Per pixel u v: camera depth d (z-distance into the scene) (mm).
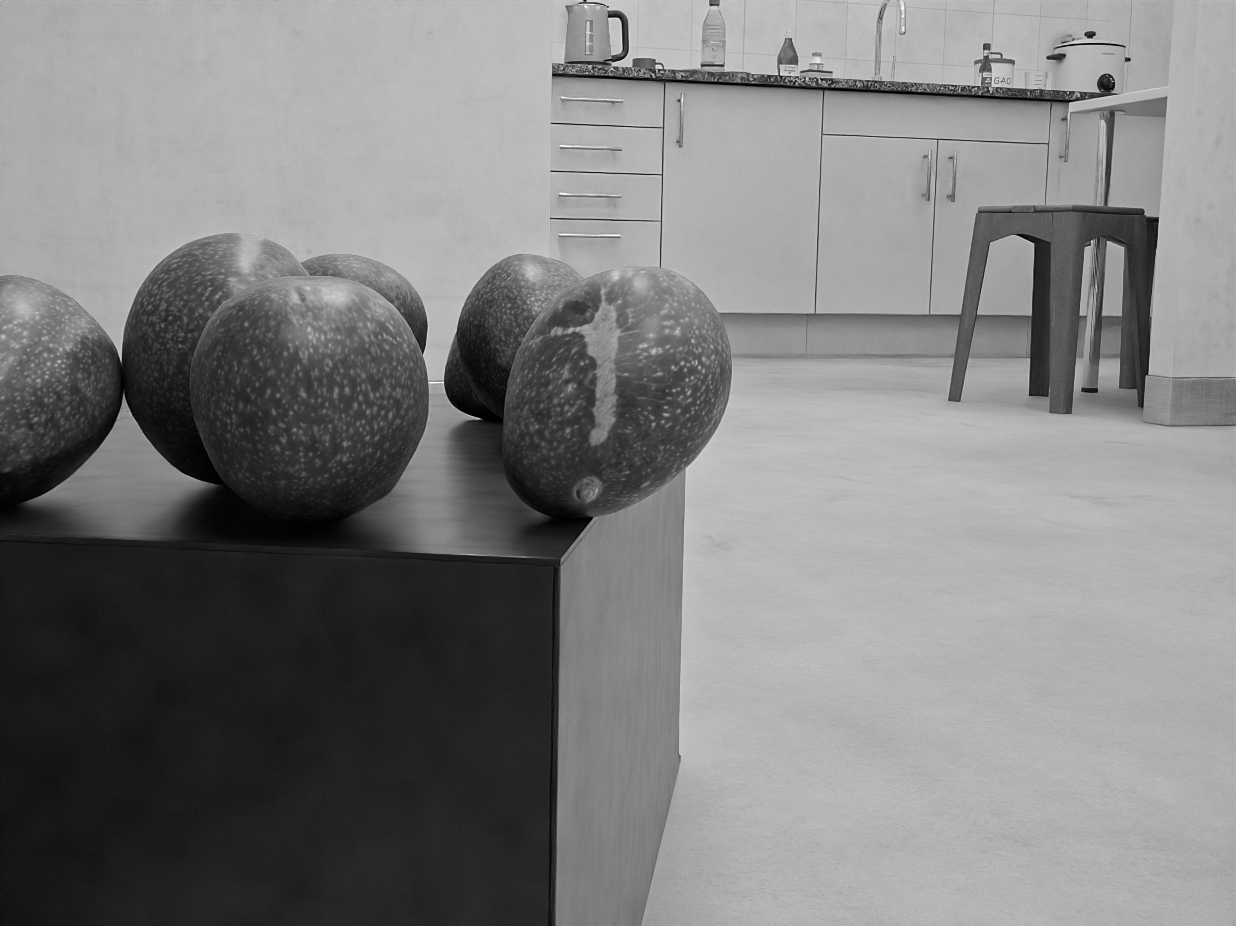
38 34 2380
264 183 2504
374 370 432
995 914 747
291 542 447
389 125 2546
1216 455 2587
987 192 4978
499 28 2573
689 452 490
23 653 456
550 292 660
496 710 439
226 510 500
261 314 426
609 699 562
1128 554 1685
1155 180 5142
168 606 448
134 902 463
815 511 1934
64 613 453
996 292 5039
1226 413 3073
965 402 3481
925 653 1243
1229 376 3067
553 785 440
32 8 2372
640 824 705
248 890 457
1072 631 1327
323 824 451
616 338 475
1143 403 3416
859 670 1188
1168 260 3034
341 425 429
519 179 2618
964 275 4998
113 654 452
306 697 446
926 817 876
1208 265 3017
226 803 454
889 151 4864
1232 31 2957
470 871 447
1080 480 2256
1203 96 2960
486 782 442
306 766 449
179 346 489
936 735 1028
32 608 454
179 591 447
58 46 2390
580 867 497
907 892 771
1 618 456
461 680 439
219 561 444
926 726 1048
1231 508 2020
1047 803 902
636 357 473
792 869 798
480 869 446
